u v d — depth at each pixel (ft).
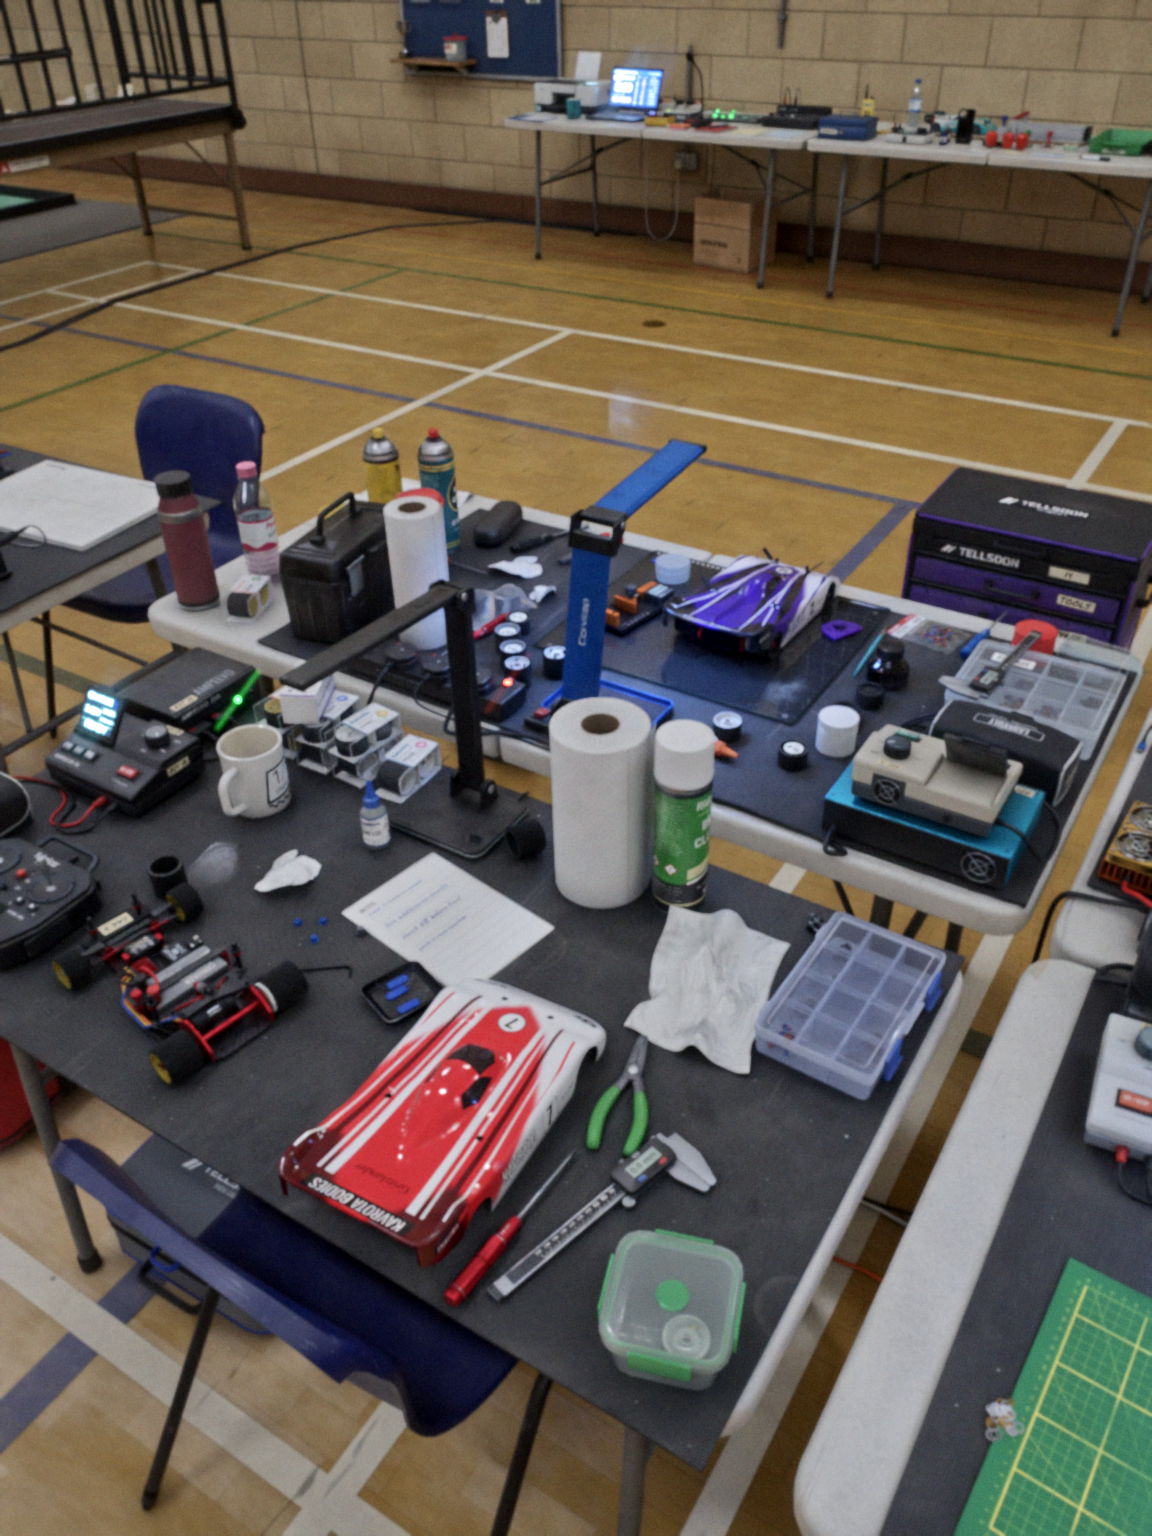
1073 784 5.294
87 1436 5.478
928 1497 2.947
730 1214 3.596
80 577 7.247
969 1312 3.330
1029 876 4.805
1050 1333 3.271
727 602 6.318
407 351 18.780
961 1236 3.536
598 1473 5.311
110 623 11.762
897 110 21.297
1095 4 18.997
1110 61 19.270
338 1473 5.327
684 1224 3.571
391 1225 3.364
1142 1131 3.639
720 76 22.613
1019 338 18.762
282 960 4.500
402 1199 3.458
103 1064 4.110
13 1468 5.369
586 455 15.104
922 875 4.844
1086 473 14.345
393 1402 3.846
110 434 16.036
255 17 27.394
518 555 7.260
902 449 15.069
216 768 5.515
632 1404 3.149
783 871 8.576
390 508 6.017
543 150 25.284
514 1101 3.765
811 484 14.220
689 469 14.671
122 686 8.276
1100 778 9.410
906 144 19.153
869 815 4.872
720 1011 4.164
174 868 4.852
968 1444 3.047
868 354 18.235
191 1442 5.449
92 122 21.557
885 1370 3.218
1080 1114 3.866
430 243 24.788
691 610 6.219
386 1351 4.274
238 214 24.268
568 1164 3.749
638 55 23.228
